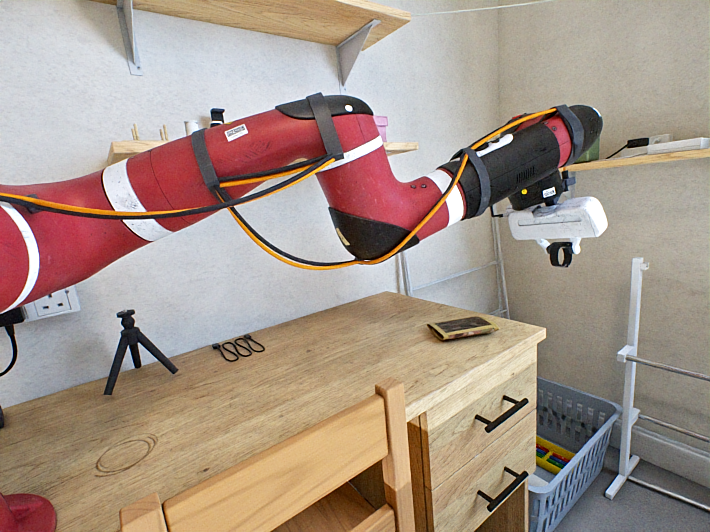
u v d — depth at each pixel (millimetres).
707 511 1125
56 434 588
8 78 658
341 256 1139
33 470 506
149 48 779
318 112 431
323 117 432
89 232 426
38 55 678
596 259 1350
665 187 1147
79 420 622
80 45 712
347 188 472
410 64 1216
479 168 526
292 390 650
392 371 683
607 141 1247
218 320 934
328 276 1119
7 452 553
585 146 587
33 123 685
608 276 1329
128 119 772
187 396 667
